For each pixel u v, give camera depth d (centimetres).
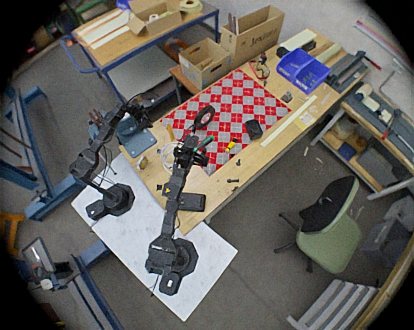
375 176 175.0
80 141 220.0
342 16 142.0
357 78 143.2
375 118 145.1
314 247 127.8
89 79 258.3
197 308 157.4
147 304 158.3
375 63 142.0
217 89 137.4
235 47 137.9
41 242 101.9
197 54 154.5
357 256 170.5
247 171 113.9
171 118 128.3
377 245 150.2
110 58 142.0
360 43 145.4
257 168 114.6
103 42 150.3
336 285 136.2
